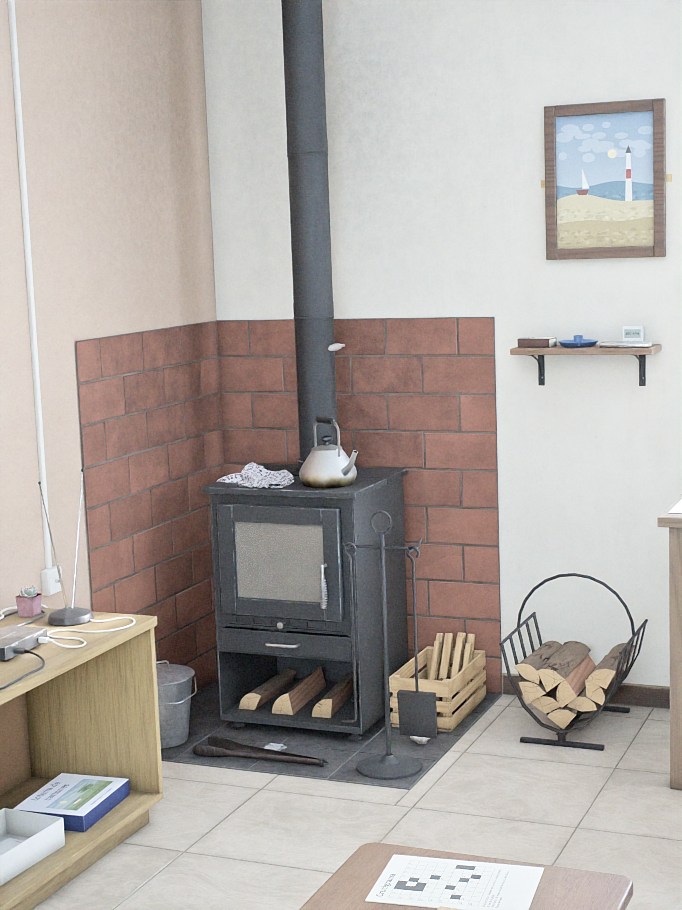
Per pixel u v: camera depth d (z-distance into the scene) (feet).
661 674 15.583
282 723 15.148
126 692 13.005
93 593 14.673
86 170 14.411
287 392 16.745
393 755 14.112
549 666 14.757
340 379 16.463
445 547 16.282
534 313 15.528
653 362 15.126
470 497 16.082
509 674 14.719
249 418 16.973
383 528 15.222
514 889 8.252
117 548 15.065
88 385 14.496
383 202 15.984
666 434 15.185
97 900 11.569
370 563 14.913
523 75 15.196
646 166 14.824
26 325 13.563
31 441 13.677
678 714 13.268
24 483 13.592
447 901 8.136
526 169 15.332
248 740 15.071
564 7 14.934
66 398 14.192
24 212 13.446
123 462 15.131
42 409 13.827
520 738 14.752
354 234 16.167
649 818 12.761
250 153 16.499
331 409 15.428
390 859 8.722
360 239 16.148
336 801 13.401
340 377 16.459
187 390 16.332
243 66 16.374
